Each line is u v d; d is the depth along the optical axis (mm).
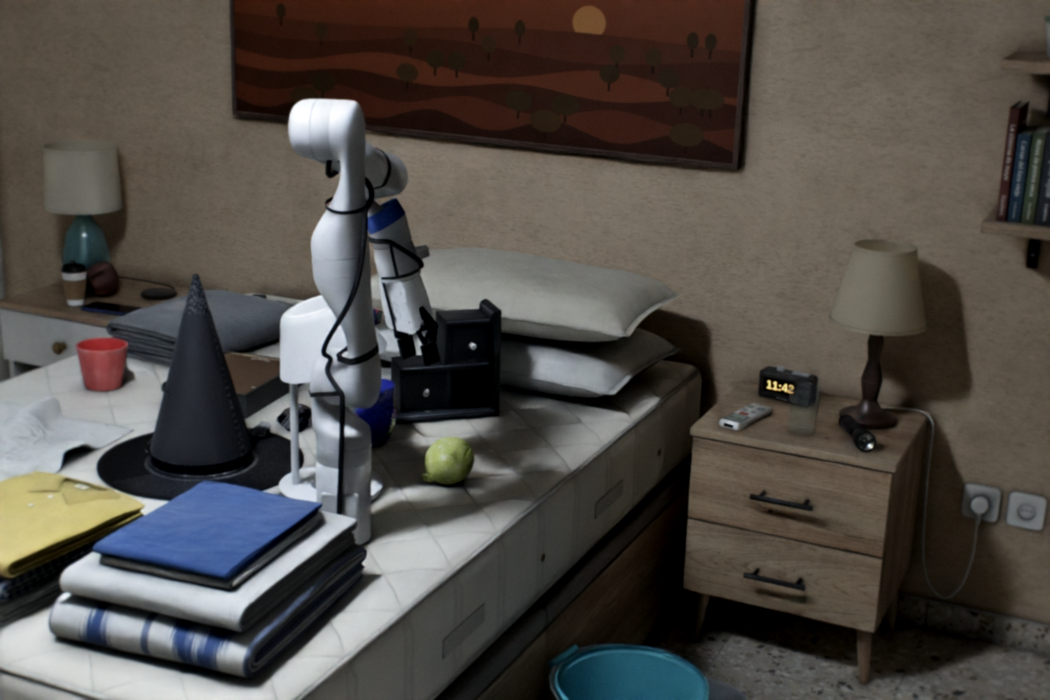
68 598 2104
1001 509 3344
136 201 4188
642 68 3419
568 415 3127
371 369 2371
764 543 3181
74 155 3943
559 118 3539
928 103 3192
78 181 3961
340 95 3784
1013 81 3107
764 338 3485
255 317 3481
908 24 3169
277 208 3988
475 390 3152
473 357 3070
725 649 3345
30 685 2041
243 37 3866
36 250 4396
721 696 3055
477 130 3641
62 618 2090
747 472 3157
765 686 3191
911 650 3372
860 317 3120
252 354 3291
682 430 3421
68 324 3884
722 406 3327
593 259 3624
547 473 2804
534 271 3270
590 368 3153
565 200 3617
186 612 2016
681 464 3500
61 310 3897
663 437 3296
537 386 3196
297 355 2526
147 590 2040
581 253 3634
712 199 3455
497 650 2595
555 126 3549
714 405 3582
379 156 2438
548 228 3655
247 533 2143
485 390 3124
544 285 3187
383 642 2201
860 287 3122
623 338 3321
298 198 3951
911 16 3162
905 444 3128
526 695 2727
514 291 3181
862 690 3189
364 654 2154
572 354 3192
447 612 2382
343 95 3780
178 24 3977
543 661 2782
